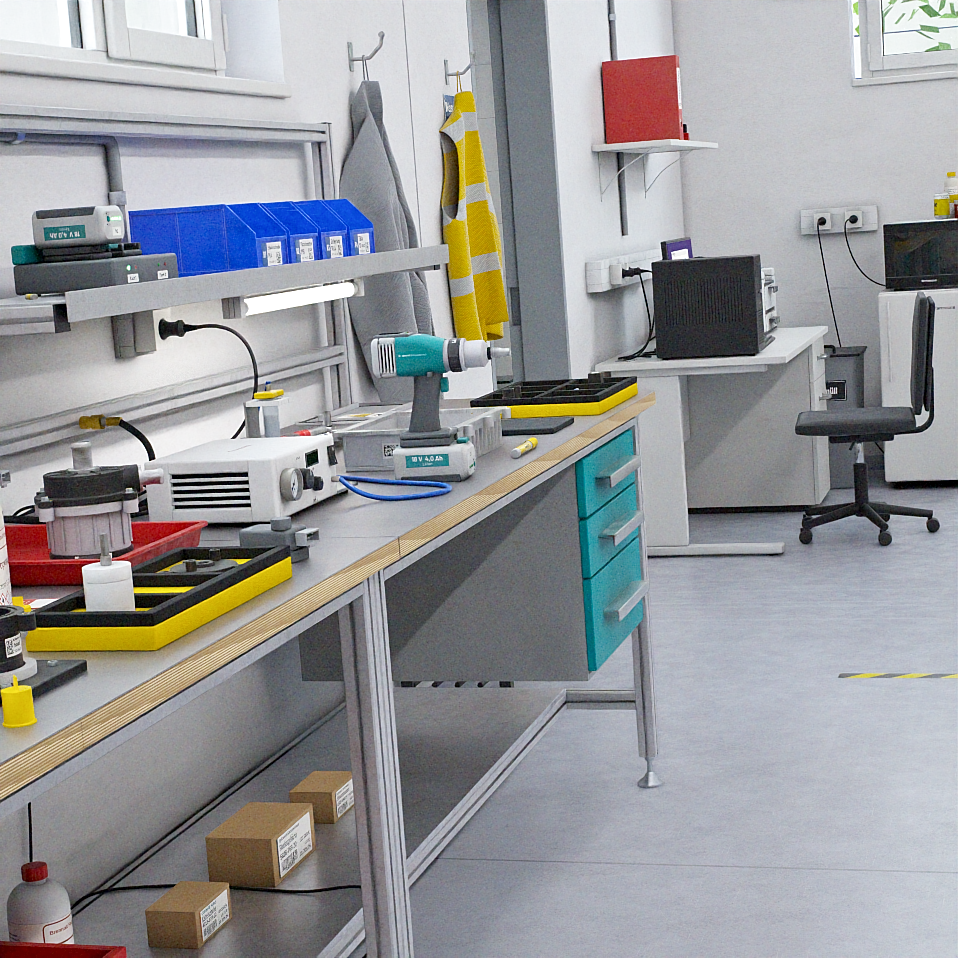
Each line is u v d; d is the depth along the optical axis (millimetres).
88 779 3357
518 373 6843
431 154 5338
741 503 8020
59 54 3593
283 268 3424
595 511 3908
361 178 4658
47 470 3251
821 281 8891
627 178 7834
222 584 2146
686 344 7045
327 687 4464
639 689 4370
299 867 3317
